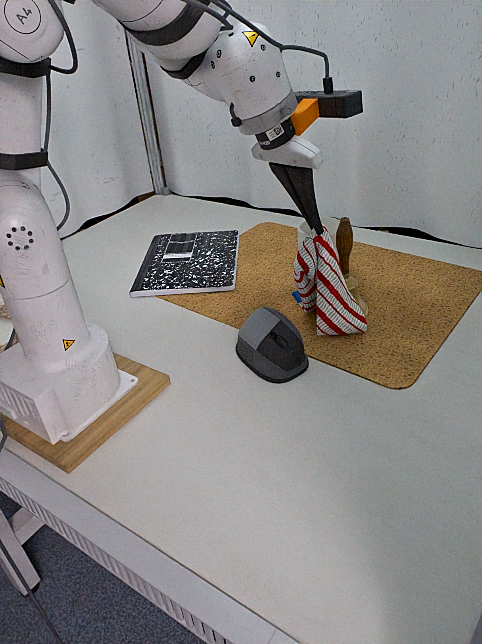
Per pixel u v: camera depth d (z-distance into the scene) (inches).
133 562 19.27
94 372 24.12
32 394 22.30
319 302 28.76
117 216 49.09
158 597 18.96
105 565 20.90
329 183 43.32
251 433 24.14
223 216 46.97
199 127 47.80
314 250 28.35
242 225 44.88
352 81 37.28
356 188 41.07
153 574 18.81
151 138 49.92
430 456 22.18
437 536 19.05
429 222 40.04
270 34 21.52
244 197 49.51
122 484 22.23
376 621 16.74
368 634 16.43
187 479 22.18
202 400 26.33
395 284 34.21
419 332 29.52
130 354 30.18
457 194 37.08
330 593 17.61
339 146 41.09
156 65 46.51
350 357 28.11
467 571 17.87
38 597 50.49
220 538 19.69
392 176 39.79
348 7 35.26
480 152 34.56
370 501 20.54
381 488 21.01
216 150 48.65
